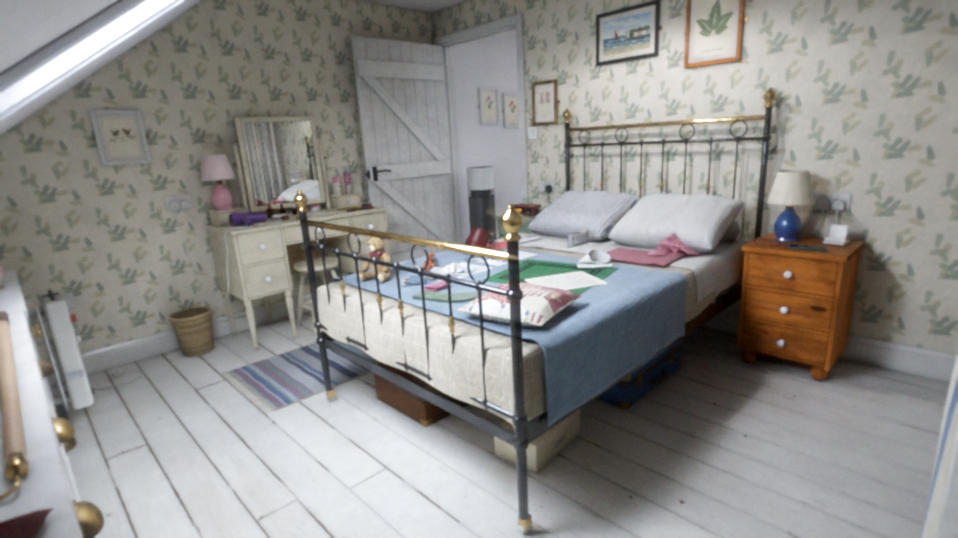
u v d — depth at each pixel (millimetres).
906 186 2256
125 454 2089
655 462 1848
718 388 2349
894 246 2334
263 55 3320
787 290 2341
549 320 1657
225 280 3194
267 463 1974
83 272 2824
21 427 741
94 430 2291
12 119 1936
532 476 1811
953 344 2259
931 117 2148
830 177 2453
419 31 4136
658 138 3031
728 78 2683
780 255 2327
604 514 1610
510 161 5125
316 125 3642
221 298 3361
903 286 2342
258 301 3537
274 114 3425
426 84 4135
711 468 1798
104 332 2934
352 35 3733
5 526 541
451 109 4376
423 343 1729
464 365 1569
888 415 2056
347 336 2124
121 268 2946
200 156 3148
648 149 3092
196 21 3026
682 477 1760
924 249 2259
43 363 1284
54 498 605
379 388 2387
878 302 2424
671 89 2911
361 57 3697
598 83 3237
